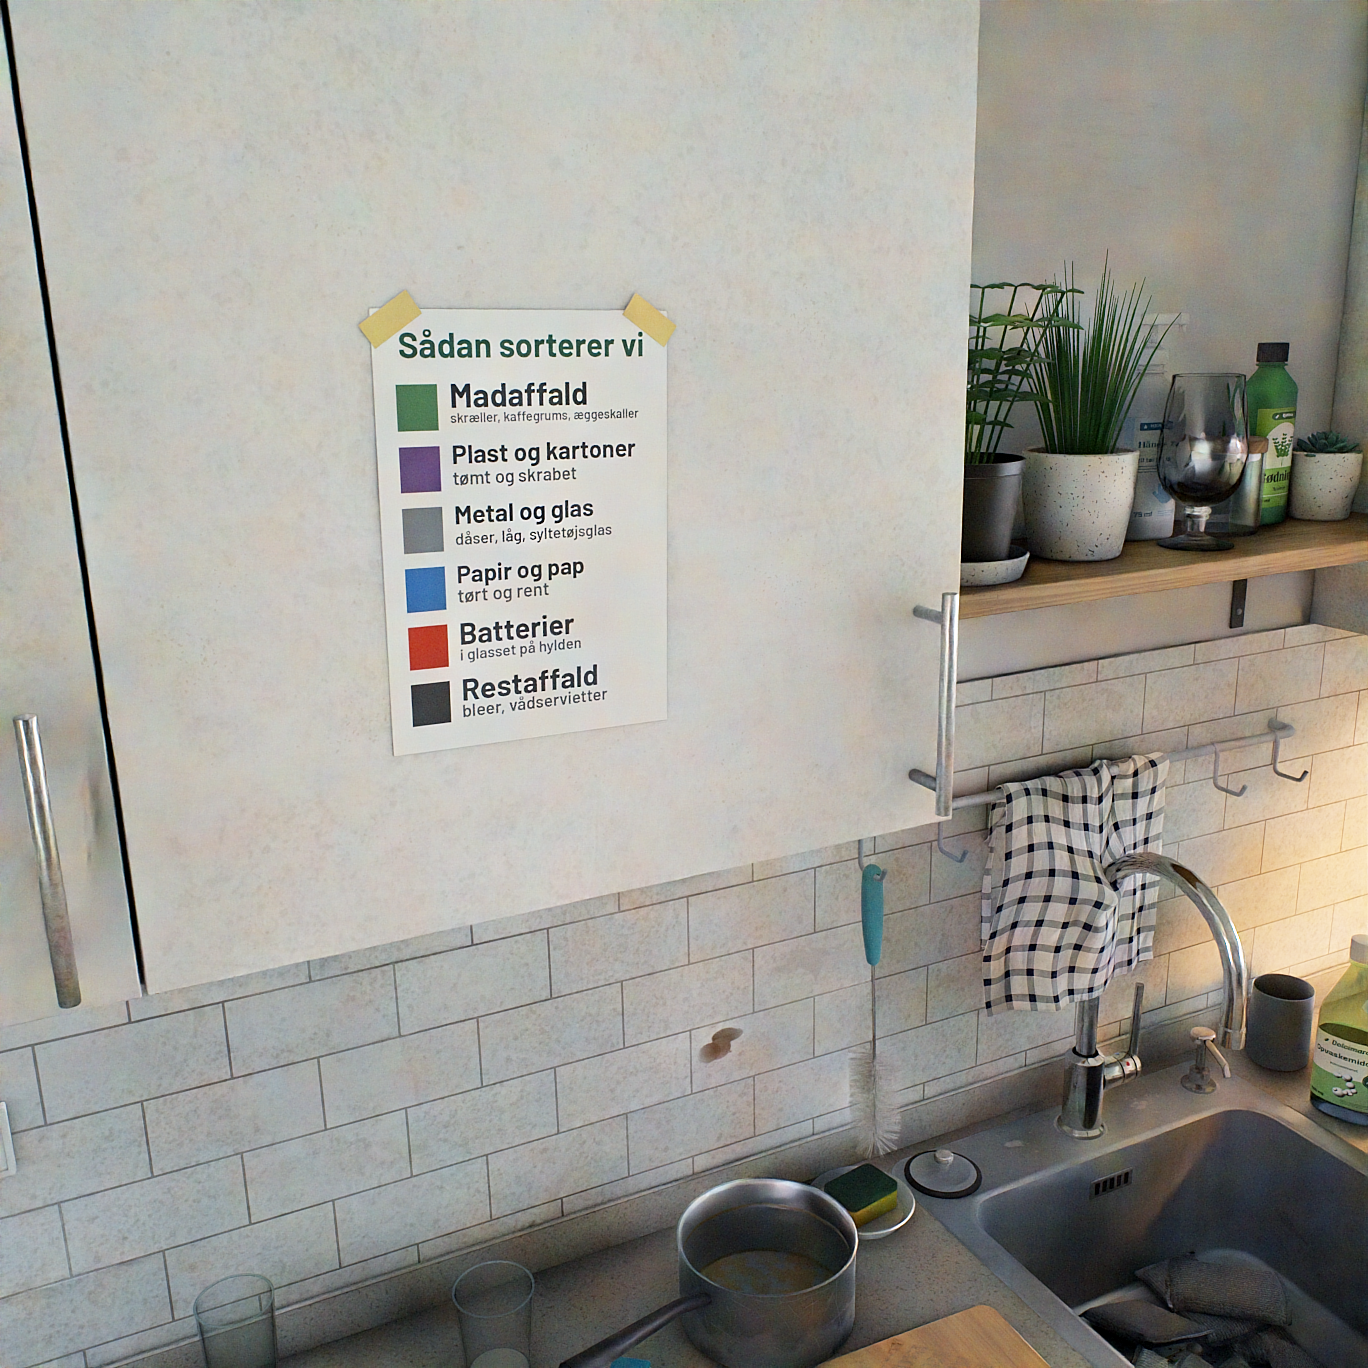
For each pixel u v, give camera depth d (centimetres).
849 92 88.1
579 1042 134.4
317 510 79.2
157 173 71.5
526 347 82.3
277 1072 120.9
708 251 86.3
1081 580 122.8
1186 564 128.5
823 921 144.6
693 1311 126.5
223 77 71.8
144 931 80.5
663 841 95.2
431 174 77.7
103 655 75.8
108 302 71.8
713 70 83.7
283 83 73.1
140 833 79.0
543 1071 133.3
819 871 142.8
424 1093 128.0
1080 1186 154.6
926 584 100.2
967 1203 147.0
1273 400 145.1
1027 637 149.2
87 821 77.6
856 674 99.2
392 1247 130.4
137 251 71.9
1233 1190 165.5
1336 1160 154.0
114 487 74.1
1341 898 183.7
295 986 119.8
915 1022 154.0
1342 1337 152.9
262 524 78.0
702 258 86.3
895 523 97.6
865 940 138.5
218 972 83.1
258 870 82.7
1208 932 173.1
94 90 69.3
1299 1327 154.5
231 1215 122.1
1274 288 153.5
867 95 88.7
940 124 91.7
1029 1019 162.2
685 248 85.6
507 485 83.9
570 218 81.9
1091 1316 154.0
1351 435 160.2
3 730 74.5
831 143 88.4
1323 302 157.4
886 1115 154.8
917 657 101.4
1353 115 152.7
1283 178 150.2
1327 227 154.9
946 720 98.5
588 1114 136.9
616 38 80.6
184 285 73.3
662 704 92.4
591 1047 135.2
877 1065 141.4
